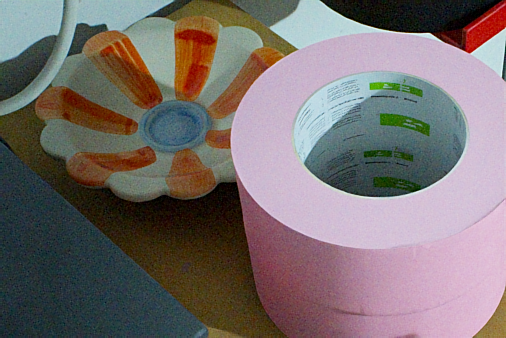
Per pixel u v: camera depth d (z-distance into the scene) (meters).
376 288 0.438
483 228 0.433
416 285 0.440
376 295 0.442
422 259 0.426
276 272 0.461
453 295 0.458
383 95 0.489
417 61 0.483
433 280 0.441
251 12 0.723
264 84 0.472
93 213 0.549
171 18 0.642
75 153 0.530
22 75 0.610
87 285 0.410
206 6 0.650
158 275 0.525
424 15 0.604
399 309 0.452
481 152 0.449
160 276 0.525
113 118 0.569
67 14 0.296
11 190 0.439
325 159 0.507
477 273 0.457
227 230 0.544
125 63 0.583
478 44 0.614
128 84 0.581
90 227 0.428
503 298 0.521
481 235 0.436
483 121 0.460
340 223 0.424
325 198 0.432
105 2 0.624
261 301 0.514
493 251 0.456
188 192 0.517
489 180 0.439
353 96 0.486
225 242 0.539
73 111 0.555
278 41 0.632
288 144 0.450
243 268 0.529
